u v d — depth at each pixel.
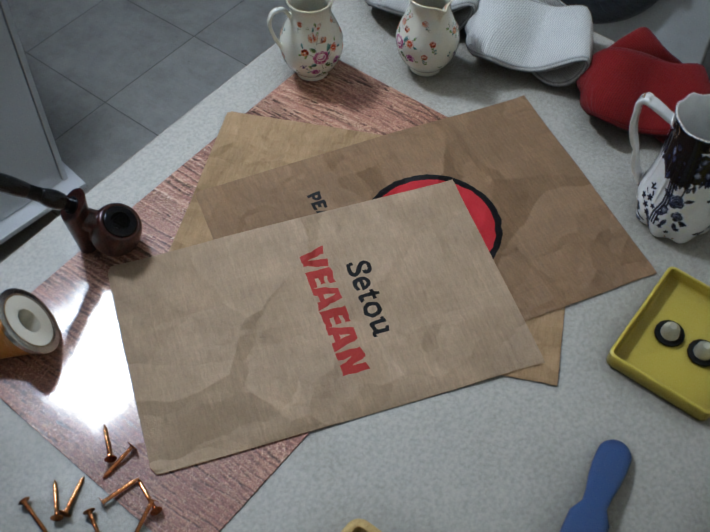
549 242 0.789
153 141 0.862
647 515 0.646
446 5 0.843
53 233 0.797
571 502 0.653
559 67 0.879
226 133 0.864
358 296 0.753
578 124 0.877
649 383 0.699
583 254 0.783
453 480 0.663
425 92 0.902
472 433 0.685
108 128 2.128
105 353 0.724
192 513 0.646
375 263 0.773
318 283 0.760
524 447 0.678
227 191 0.820
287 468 0.668
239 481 0.661
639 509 0.649
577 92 0.904
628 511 0.648
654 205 0.774
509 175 0.833
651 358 0.720
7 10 1.592
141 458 0.671
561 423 0.690
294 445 0.678
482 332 0.734
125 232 0.752
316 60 0.869
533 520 0.645
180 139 0.864
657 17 1.840
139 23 2.355
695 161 0.720
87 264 0.776
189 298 0.752
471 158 0.845
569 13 0.905
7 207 1.878
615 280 0.767
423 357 0.720
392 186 0.825
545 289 0.760
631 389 0.707
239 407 0.695
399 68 0.923
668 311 0.747
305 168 0.837
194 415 0.691
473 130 0.868
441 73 0.919
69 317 0.744
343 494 0.657
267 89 0.904
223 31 2.334
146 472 0.664
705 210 0.760
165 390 0.703
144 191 0.825
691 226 0.769
